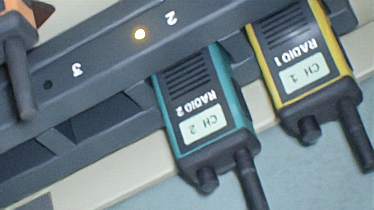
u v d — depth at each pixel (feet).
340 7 2.614
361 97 2.460
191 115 2.568
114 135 2.836
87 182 3.259
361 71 2.969
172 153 3.156
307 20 2.524
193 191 3.128
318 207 2.914
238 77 2.754
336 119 3.002
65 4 2.664
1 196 2.950
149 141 3.214
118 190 3.192
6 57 2.087
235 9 2.524
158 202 3.169
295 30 2.529
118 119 2.817
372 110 2.960
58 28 2.733
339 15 2.641
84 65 2.651
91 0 2.675
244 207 3.024
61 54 2.710
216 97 2.556
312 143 3.007
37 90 2.690
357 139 2.371
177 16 2.577
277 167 3.028
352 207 2.865
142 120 2.810
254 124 3.064
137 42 2.602
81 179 3.275
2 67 2.783
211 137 2.514
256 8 2.540
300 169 2.990
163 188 3.182
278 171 3.021
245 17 2.558
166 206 3.150
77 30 2.712
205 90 2.580
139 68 2.623
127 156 3.229
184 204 3.124
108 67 2.612
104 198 3.204
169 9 2.598
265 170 3.043
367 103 2.976
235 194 3.056
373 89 2.986
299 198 2.953
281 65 2.506
